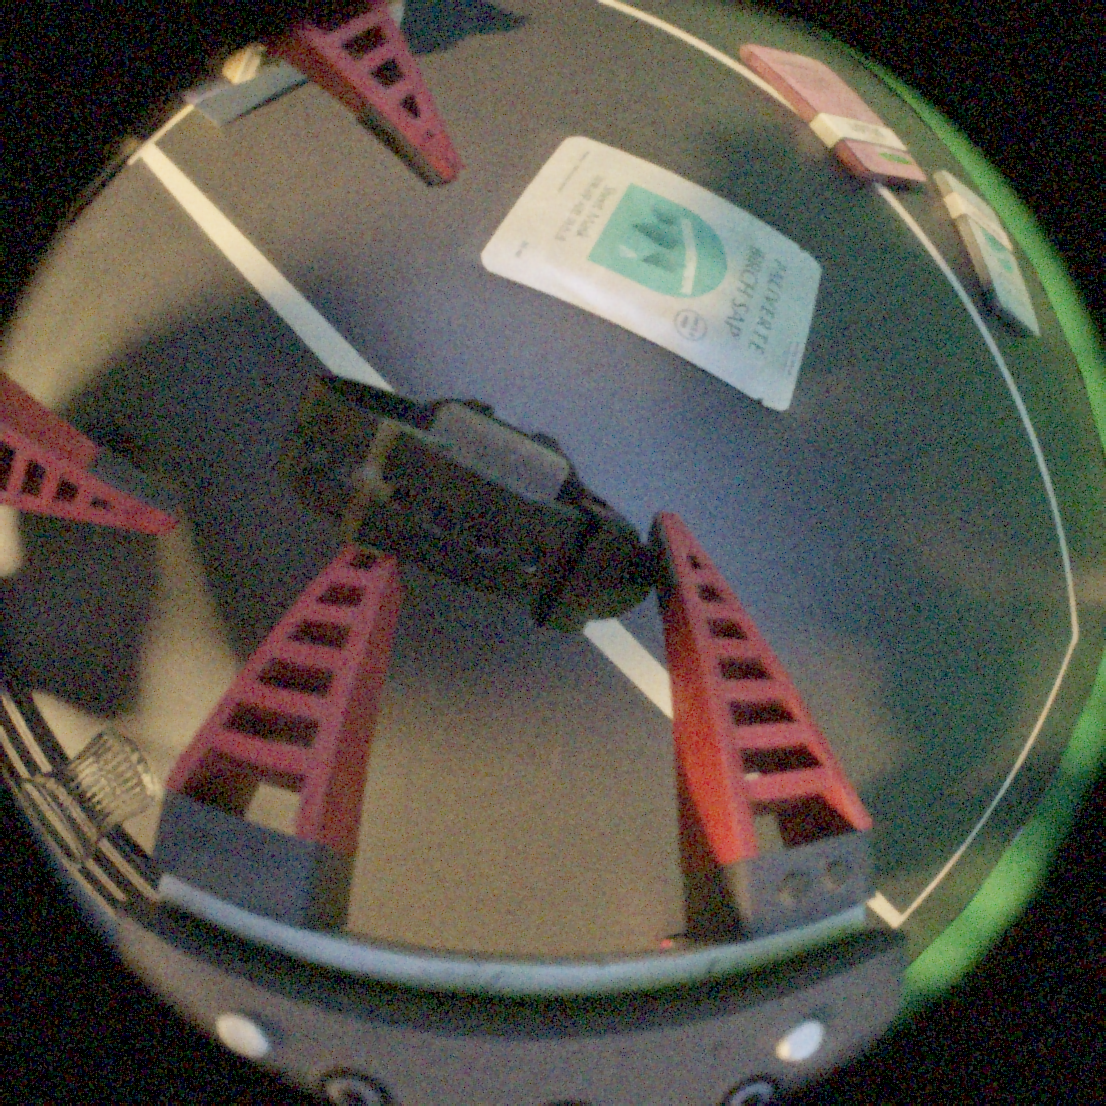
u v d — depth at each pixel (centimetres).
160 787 18.1
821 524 21.0
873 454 21.2
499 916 20.8
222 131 15.0
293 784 5.3
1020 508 23.7
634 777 20.9
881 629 22.1
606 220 18.4
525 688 20.0
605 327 19.2
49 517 16.0
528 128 17.8
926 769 24.0
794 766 6.1
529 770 20.3
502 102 17.4
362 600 6.8
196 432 17.4
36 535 15.8
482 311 18.6
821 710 21.9
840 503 21.1
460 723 19.8
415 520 6.6
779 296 19.7
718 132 18.9
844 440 20.9
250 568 18.2
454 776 19.9
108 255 14.8
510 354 18.9
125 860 16.1
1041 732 27.8
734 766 5.4
